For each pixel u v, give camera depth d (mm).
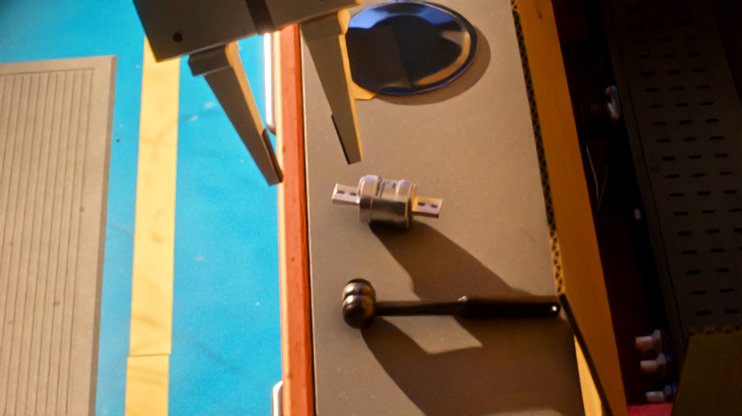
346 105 1058
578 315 786
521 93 1245
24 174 2424
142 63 2575
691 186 1080
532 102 846
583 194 976
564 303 769
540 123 837
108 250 2329
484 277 1131
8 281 2294
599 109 1147
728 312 1060
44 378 2182
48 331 2233
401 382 1076
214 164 2430
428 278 1132
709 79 1145
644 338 1034
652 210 1068
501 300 1096
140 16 1027
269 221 2354
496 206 1172
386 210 1146
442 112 1234
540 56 945
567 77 1248
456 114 1233
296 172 1200
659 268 1037
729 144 1104
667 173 1089
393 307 1099
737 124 1116
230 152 2444
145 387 2172
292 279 1136
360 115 1235
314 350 1096
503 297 1098
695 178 1085
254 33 1027
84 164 2435
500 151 1207
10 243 2338
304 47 1285
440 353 1090
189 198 2388
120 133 2478
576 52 1265
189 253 2320
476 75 1259
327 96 1055
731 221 1060
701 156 1098
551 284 1125
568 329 1099
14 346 2219
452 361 1086
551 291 1121
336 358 1091
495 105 1237
